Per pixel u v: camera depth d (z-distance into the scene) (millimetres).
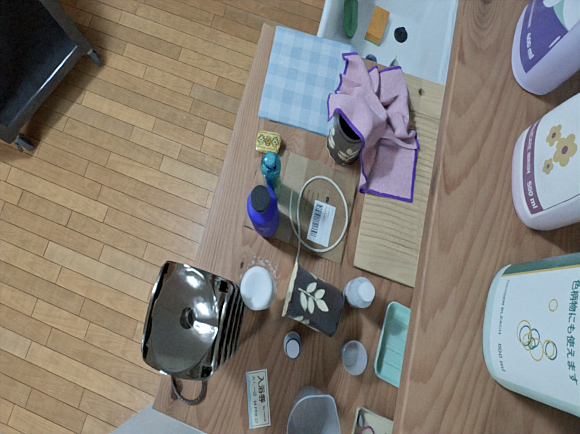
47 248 1524
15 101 1461
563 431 267
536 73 306
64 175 1596
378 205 671
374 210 669
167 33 1756
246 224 674
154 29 1761
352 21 1149
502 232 300
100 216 1555
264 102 730
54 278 1497
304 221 676
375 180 679
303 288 571
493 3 349
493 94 328
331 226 674
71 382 1409
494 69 333
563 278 209
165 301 407
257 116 728
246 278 452
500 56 336
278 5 1792
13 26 1538
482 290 289
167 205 1566
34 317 1462
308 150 712
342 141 615
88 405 1390
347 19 1186
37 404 1391
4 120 1442
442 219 302
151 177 1594
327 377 620
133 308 1470
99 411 1386
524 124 321
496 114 323
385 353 627
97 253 1520
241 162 706
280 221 676
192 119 1656
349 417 606
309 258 665
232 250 668
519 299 242
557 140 255
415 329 284
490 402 271
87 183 1588
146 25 1766
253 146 714
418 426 268
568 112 251
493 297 275
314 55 754
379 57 1191
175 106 1670
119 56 1728
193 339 398
